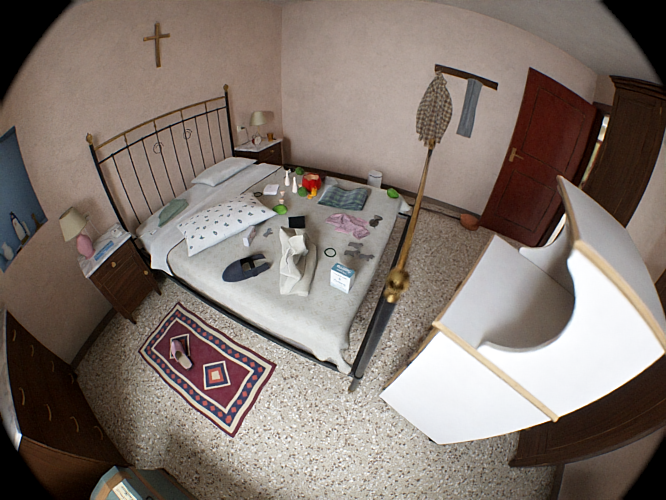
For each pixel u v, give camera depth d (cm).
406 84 191.8
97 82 56.3
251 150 212.4
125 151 108.3
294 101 251.8
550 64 95.4
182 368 117.6
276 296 100.2
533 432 71.8
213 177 169.1
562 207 178.9
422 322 155.6
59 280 77.4
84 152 74.8
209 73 142.2
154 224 137.6
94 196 95.9
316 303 99.0
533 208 199.3
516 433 89.6
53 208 63.6
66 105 43.0
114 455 50.3
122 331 126.0
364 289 110.5
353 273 97.7
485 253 74.6
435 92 176.8
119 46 52.7
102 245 102.1
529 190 190.1
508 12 69.5
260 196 163.4
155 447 75.6
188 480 67.4
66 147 58.7
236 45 146.5
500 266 70.1
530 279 66.1
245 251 121.1
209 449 85.4
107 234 110.4
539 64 103.8
